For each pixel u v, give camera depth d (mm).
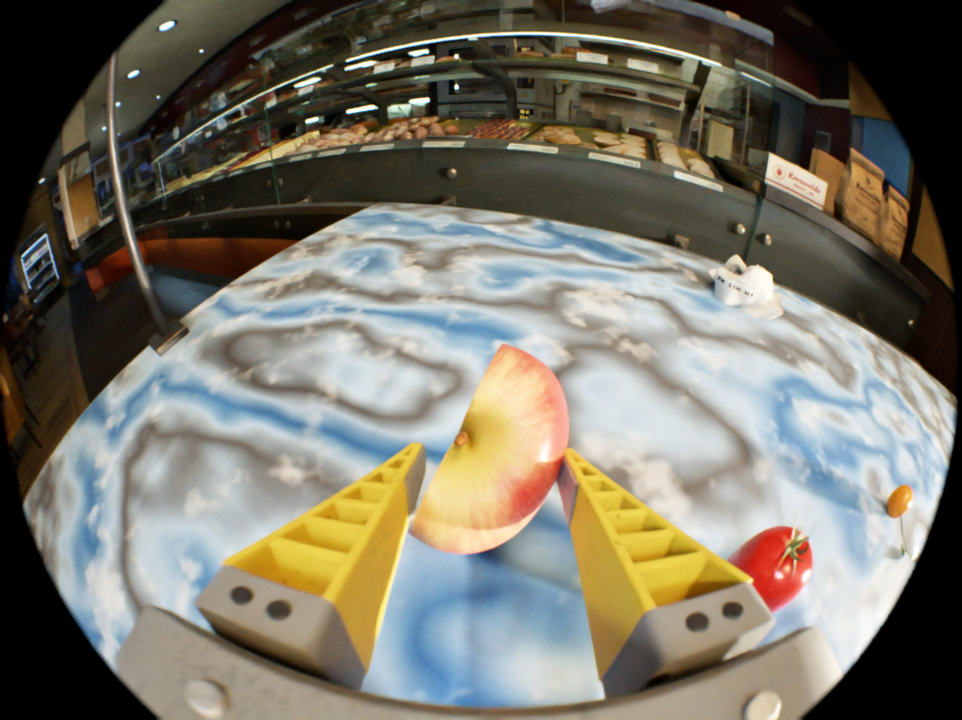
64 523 116
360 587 56
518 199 914
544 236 569
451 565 180
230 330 365
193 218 1347
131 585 116
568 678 123
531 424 104
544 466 103
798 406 262
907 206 316
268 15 1926
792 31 901
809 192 557
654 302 407
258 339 349
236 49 2427
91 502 152
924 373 284
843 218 520
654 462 231
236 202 1352
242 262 1825
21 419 574
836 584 112
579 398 283
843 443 214
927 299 332
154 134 4470
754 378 297
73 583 77
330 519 76
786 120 2454
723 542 174
